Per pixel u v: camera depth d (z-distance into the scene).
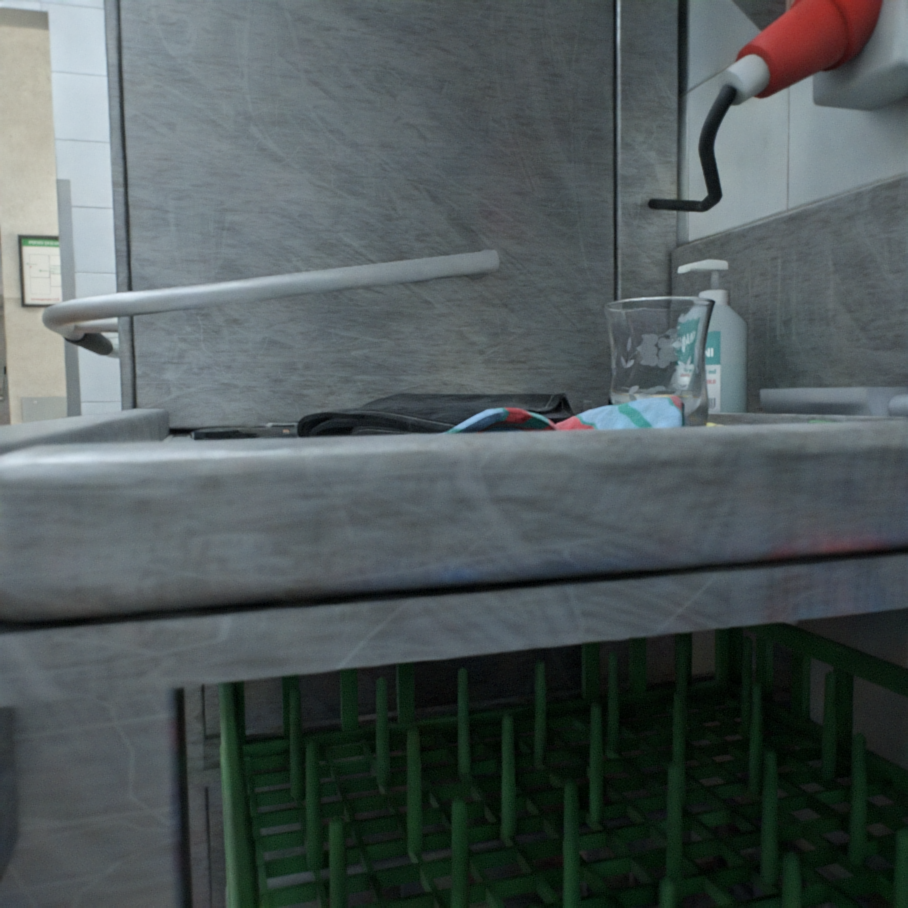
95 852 0.163
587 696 0.786
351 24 0.987
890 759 0.832
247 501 0.148
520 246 1.065
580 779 1.134
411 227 1.023
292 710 0.614
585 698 0.786
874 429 0.190
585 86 1.077
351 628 0.155
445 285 1.040
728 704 0.809
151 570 0.144
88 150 2.601
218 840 1.000
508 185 1.055
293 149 0.977
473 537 0.161
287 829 1.023
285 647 0.151
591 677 0.786
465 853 0.442
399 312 1.026
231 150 0.957
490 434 0.176
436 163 1.027
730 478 0.176
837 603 0.186
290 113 0.974
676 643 0.816
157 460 0.145
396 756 0.687
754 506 0.178
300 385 0.997
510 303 1.066
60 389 3.945
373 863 0.735
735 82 0.707
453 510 0.159
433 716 0.750
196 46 0.940
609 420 0.392
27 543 0.138
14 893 0.160
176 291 0.889
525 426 0.399
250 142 0.963
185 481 0.145
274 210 0.975
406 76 1.010
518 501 0.163
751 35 0.998
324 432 0.642
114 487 0.141
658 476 0.171
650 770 1.165
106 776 0.163
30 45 3.817
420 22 1.010
